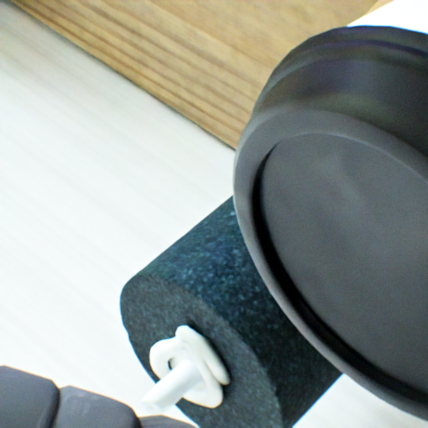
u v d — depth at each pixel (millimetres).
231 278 214
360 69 135
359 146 136
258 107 151
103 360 289
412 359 154
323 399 284
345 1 270
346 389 287
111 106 360
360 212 144
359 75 134
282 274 167
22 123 352
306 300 167
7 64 372
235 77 320
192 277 215
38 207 326
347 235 149
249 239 165
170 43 334
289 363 213
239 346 211
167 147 347
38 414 94
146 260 314
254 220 162
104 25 355
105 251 316
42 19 381
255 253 166
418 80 130
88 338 294
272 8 291
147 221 325
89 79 369
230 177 339
